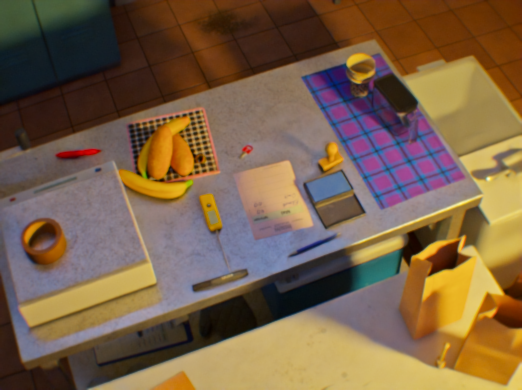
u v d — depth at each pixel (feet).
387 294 5.880
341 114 6.943
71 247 5.816
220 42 11.605
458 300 5.452
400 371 5.508
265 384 5.502
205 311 8.180
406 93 6.610
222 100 7.107
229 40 11.622
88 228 5.910
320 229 6.249
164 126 6.428
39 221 5.784
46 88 11.166
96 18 10.439
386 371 5.514
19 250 5.818
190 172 6.626
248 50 11.476
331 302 5.867
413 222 6.258
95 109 10.928
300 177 6.559
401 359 5.562
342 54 7.394
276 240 6.207
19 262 5.755
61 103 11.035
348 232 6.221
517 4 11.924
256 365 5.591
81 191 6.120
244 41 11.594
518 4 11.924
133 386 5.528
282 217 6.330
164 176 6.613
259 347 5.674
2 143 10.650
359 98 7.046
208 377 5.551
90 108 10.945
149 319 5.853
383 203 6.365
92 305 5.930
